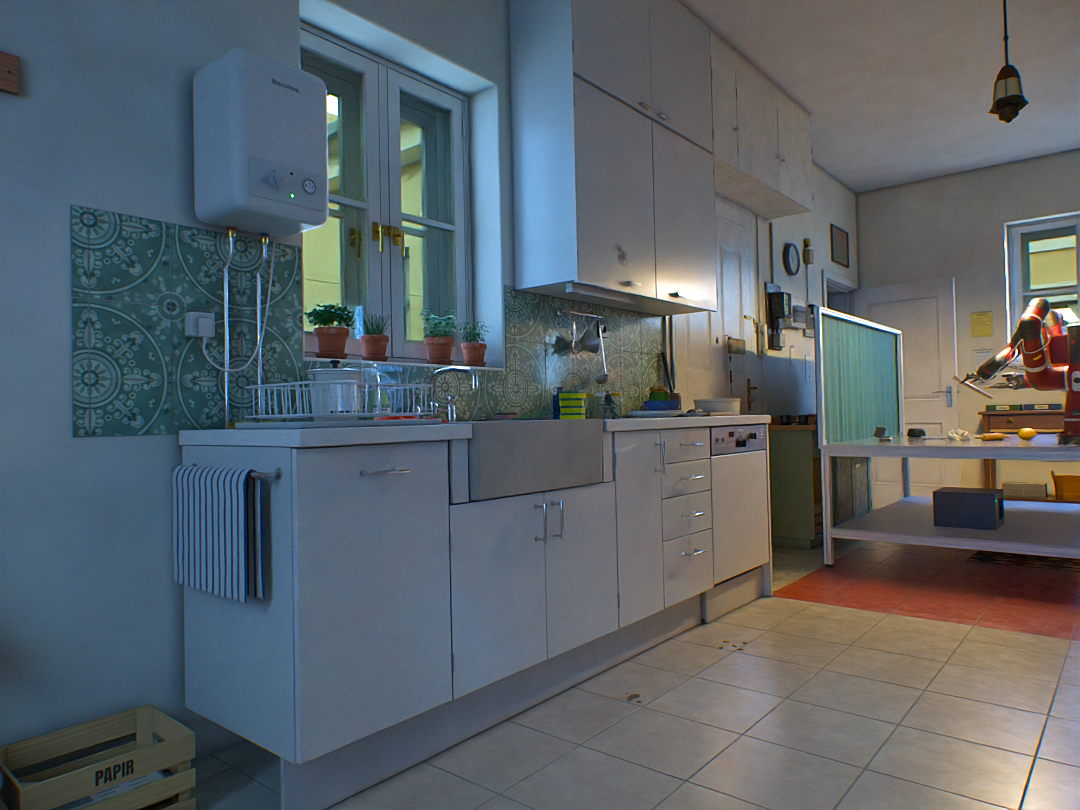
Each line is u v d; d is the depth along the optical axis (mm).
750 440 3451
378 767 1829
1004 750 1935
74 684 1770
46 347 1746
